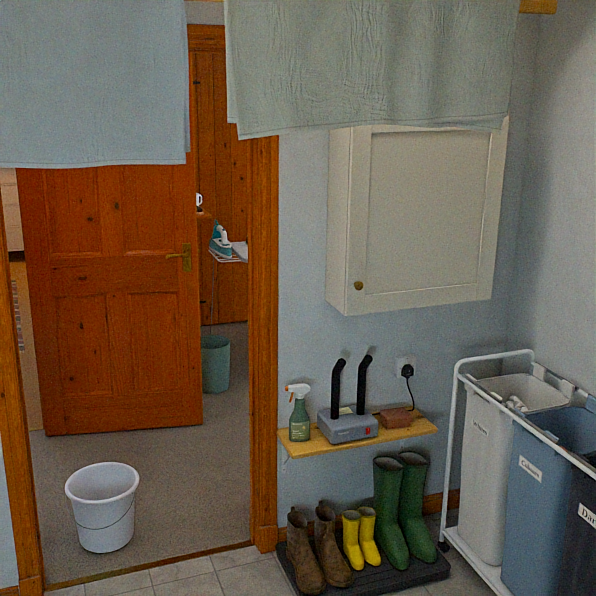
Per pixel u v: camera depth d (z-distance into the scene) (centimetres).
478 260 271.9
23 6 98.2
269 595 275.6
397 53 106.2
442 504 294.9
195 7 228.4
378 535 297.5
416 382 302.9
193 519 319.8
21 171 342.1
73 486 301.4
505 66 112.1
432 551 287.7
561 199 271.2
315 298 274.3
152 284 370.4
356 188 244.5
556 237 275.8
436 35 106.8
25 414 253.0
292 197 258.9
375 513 289.4
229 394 437.4
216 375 433.9
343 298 258.1
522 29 271.3
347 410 284.3
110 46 102.8
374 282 258.9
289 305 271.3
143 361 383.7
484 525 274.5
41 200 347.8
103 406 386.1
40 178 344.6
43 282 360.1
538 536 243.2
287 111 101.7
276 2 97.0
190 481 348.1
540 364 282.3
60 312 367.5
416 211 256.3
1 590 263.4
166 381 389.5
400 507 300.5
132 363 382.1
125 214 358.1
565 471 229.6
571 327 272.7
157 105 108.1
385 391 298.6
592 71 250.3
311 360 281.7
